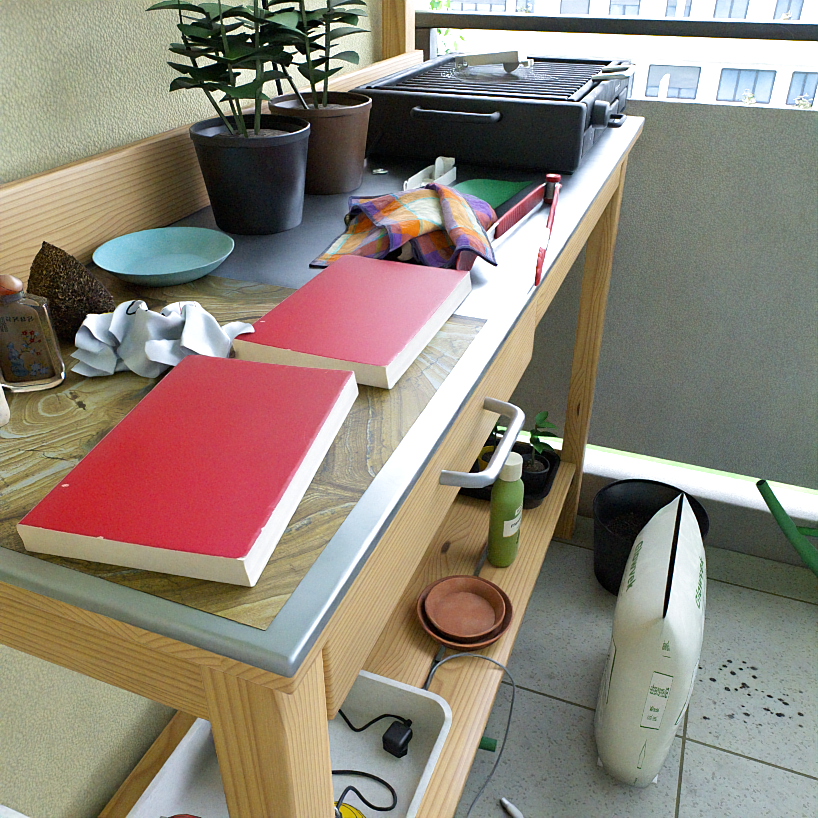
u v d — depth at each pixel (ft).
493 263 2.181
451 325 1.927
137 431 1.417
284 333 1.769
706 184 4.420
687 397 5.080
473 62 3.688
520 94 3.067
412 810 2.878
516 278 2.197
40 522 1.196
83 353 1.709
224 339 1.745
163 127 2.822
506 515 4.124
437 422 1.545
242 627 1.087
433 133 3.157
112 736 3.233
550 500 4.831
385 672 3.703
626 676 3.569
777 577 5.165
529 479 4.789
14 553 1.219
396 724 3.341
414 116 3.058
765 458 5.083
